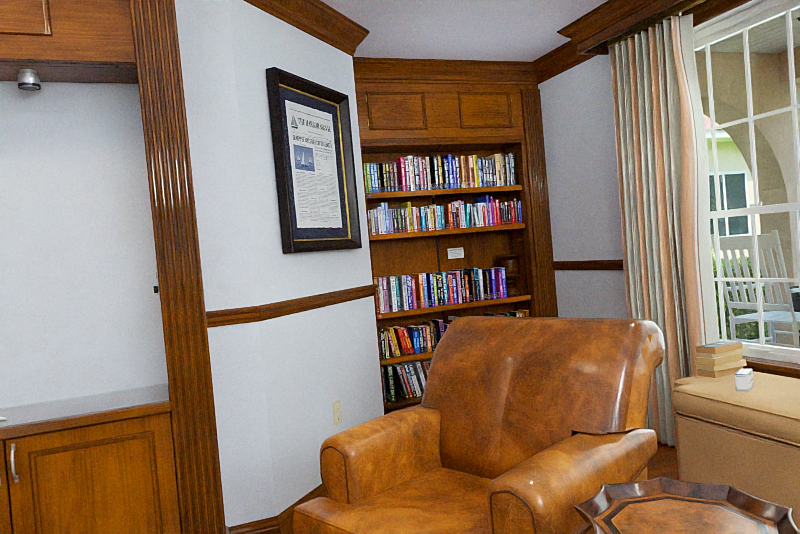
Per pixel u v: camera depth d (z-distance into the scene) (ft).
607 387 6.222
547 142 14.834
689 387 9.281
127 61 7.215
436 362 7.863
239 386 8.470
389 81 13.615
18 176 7.585
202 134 8.327
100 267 7.887
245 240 8.512
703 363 9.821
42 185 7.672
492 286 14.697
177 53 7.079
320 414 9.801
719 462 8.746
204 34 8.347
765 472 8.088
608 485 4.918
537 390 6.719
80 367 7.801
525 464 5.363
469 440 7.106
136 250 8.033
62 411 7.072
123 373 7.970
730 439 8.537
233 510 8.433
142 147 8.068
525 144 14.825
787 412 7.784
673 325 11.107
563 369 6.605
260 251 8.709
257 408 8.552
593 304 13.799
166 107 7.033
